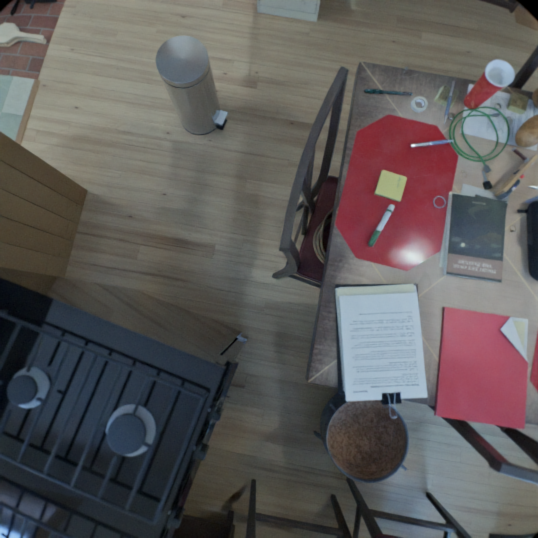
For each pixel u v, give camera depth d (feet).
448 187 2.652
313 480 4.659
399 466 3.767
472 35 5.585
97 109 5.440
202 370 2.002
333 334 2.511
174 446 1.944
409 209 2.629
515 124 2.729
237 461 4.699
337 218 2.623
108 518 1.893
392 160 2.685
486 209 2.579
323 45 5.572
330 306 2.539
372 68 2.805
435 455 4.694
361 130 2.721
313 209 3.609
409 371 2.386
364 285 2.537
